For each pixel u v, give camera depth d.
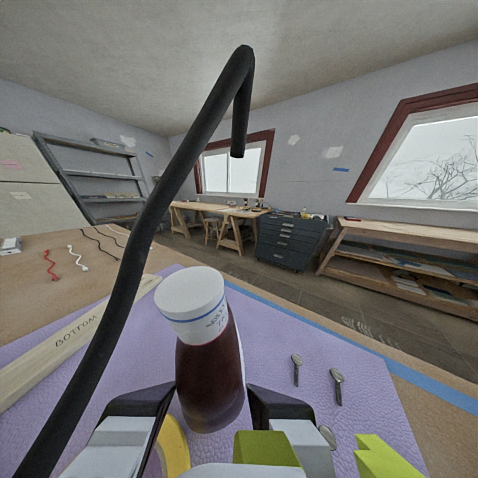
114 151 1.705
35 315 0.240
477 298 1.024
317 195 1.566
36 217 1.164
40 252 0.463
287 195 1.752
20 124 1.325
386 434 0.130
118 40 0.850
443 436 0.132
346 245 1.389
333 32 0.768
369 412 0.143
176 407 0.142
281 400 0.074
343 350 0.200
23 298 0.275
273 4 0.663
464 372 0.681
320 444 0.054
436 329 0.899
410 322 0.943
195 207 1.813
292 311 0.267
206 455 0.117
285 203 1.814
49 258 0.427
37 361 0.164
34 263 0.397
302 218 1.143
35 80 1.202
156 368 0.172
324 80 1.093
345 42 0.816
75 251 0.479
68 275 0.350
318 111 1.250
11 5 0.702
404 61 0.918
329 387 0.161
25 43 0.889
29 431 0.125
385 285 1.136
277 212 1.356
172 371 0.170
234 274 1.418
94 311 0.232
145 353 0.188
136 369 0.171
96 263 0.409
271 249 1.421
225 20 0.732
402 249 1.374
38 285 0.311
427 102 0.936
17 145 0.986
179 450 0.109
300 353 0.194
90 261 0.419
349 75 1.040
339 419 0.138
